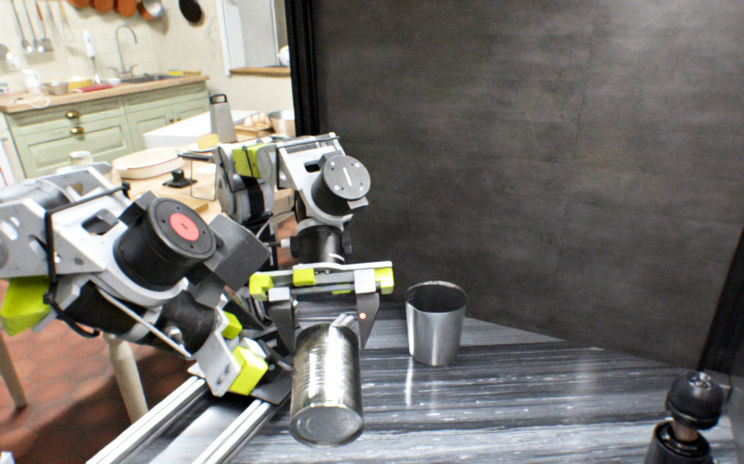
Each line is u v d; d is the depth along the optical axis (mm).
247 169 690
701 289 886
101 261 335
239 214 779
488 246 1035
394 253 1146
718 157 796
